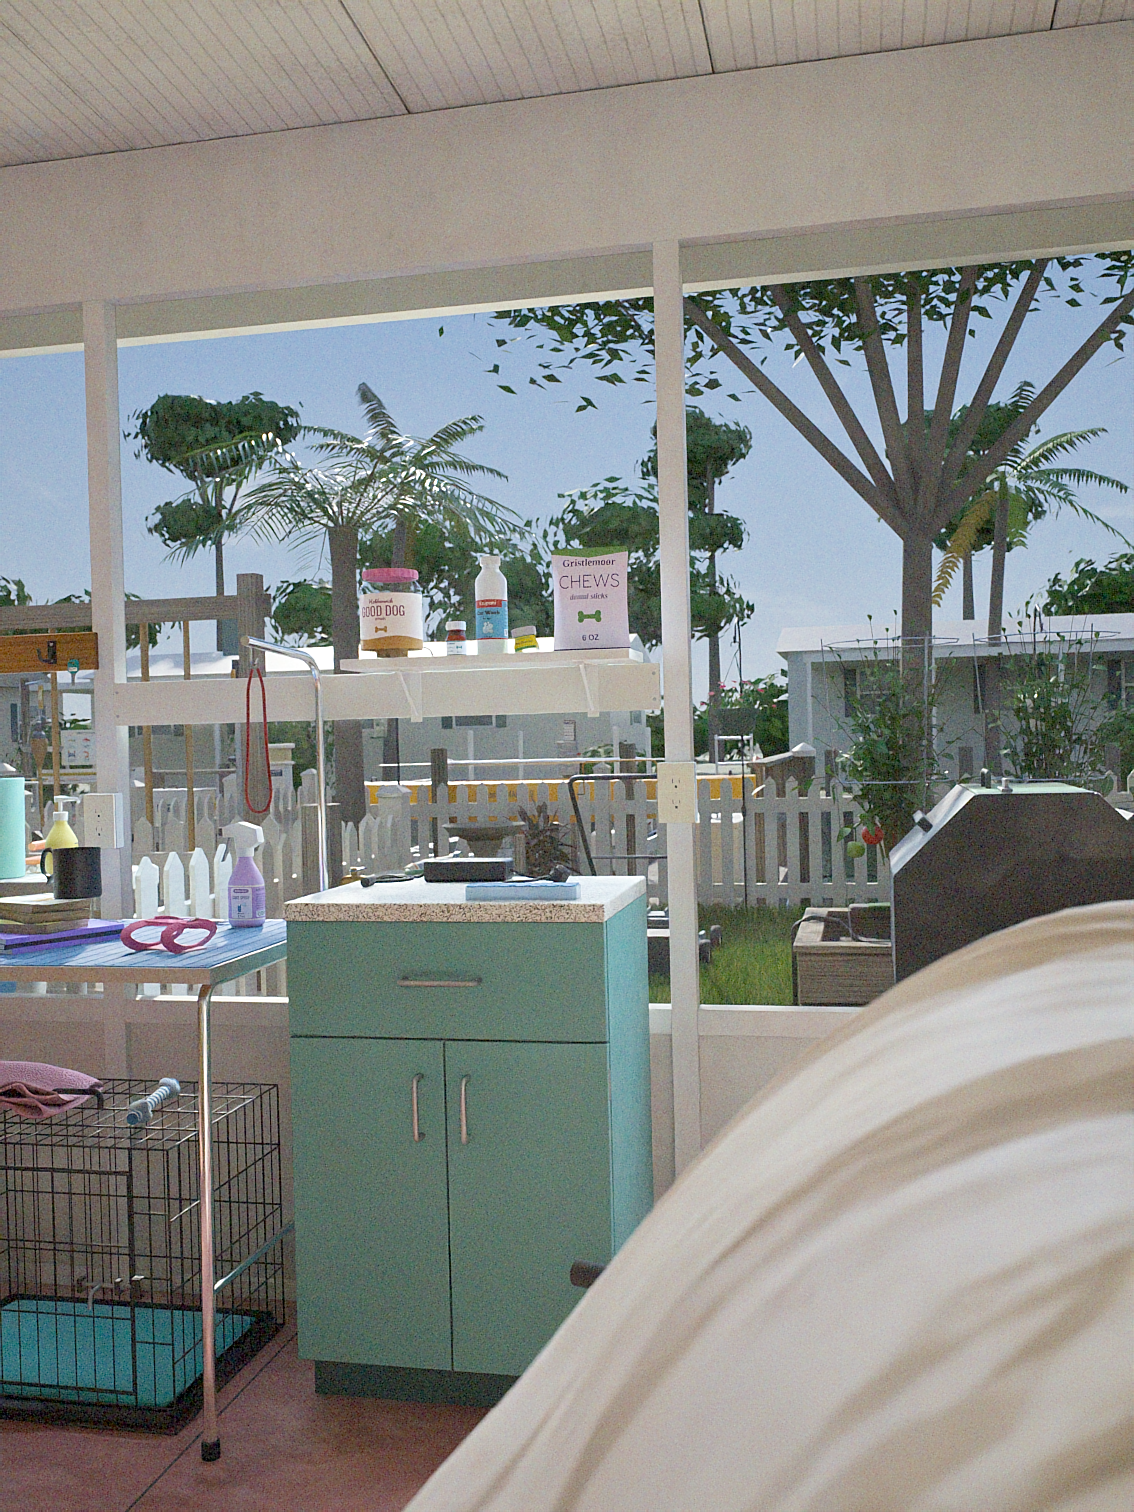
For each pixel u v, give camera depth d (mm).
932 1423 203
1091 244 2823
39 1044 2945
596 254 2668
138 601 5217
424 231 2704
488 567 2581
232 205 2792
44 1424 2315
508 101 2663
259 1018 2812
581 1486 315
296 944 2321
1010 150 2464
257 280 2783
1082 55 2434
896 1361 225
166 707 2825
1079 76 2436
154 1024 2885
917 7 2386
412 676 2704
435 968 2268
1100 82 2429
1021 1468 180
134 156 2837
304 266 2760
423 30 2444
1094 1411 182
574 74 2583
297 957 2321
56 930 2403
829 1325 254
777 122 2552
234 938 2469
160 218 2827
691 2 2369
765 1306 284
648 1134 2576
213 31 2441
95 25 2422
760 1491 230
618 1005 2304
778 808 8218
